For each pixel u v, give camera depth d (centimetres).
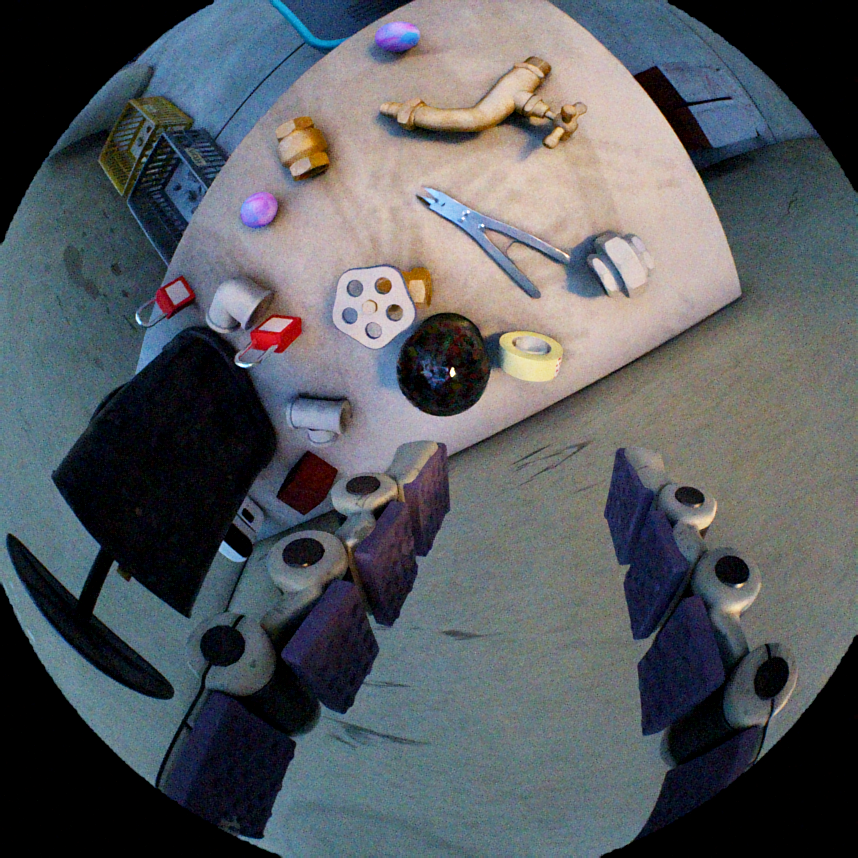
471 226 24.2
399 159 21.5
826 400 10.6
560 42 11.5
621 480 7.7
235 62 37.5
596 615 16.8
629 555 6.7
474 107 15.9
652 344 28.4
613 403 29.0
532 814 6.4
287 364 35.4
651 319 26.9
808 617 5.1
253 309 27.0
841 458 7.9
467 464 38.1
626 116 15.4
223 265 28.2
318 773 14.6
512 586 23.0
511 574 23.9
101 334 48.2
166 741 16.9
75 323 40.0
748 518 13.0
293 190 23.3
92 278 45.4
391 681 21.8
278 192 23.4
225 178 21.8
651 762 6.0
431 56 14.5
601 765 7.9
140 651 29.5
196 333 31.3
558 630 17.8
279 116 18.1
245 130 58.4
